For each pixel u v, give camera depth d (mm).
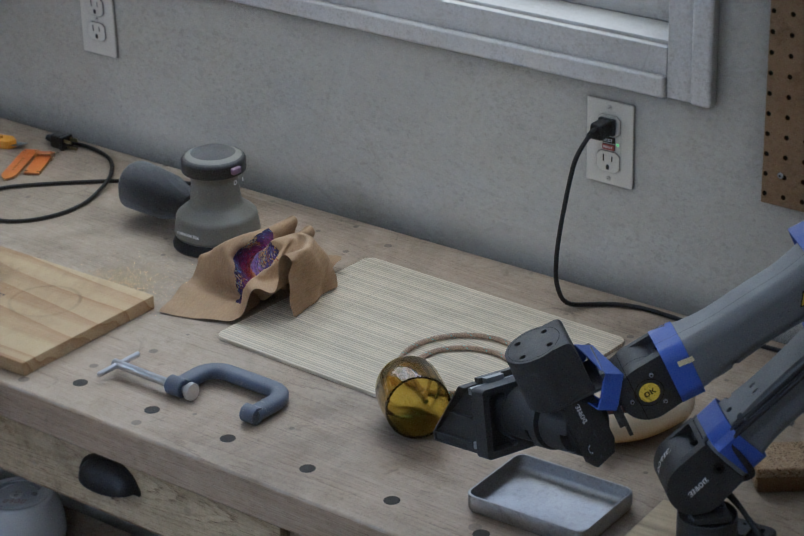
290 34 3058
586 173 2812
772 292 2056
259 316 2783
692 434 2157
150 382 2630
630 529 2298
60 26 3354
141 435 2510
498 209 2931
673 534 2263
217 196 2951
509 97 2853
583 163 2815
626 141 2754
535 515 2323
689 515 2161
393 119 2993
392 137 3006
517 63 2802
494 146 2898
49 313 2769
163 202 3018
